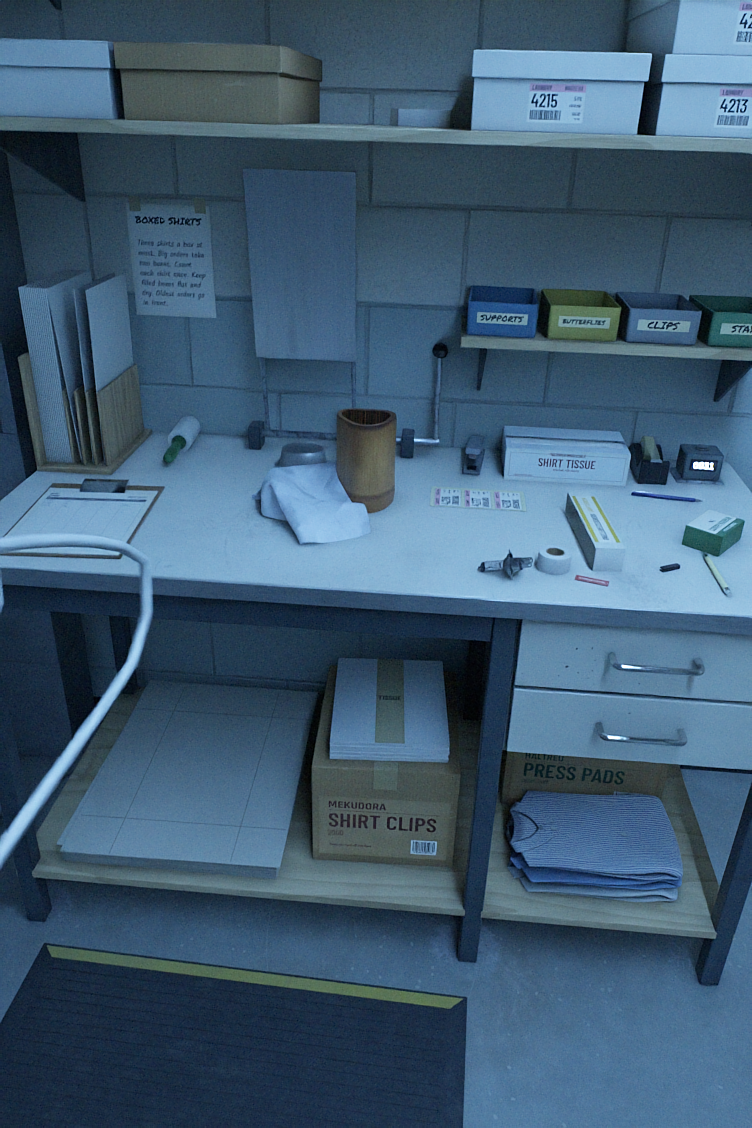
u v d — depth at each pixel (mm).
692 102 1291
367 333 1888
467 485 1782
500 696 1479
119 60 1330
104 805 1888
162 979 1743
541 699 1474
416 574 1431
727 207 1708
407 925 1885
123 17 1647
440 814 1755
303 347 1784
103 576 1409
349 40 1632
